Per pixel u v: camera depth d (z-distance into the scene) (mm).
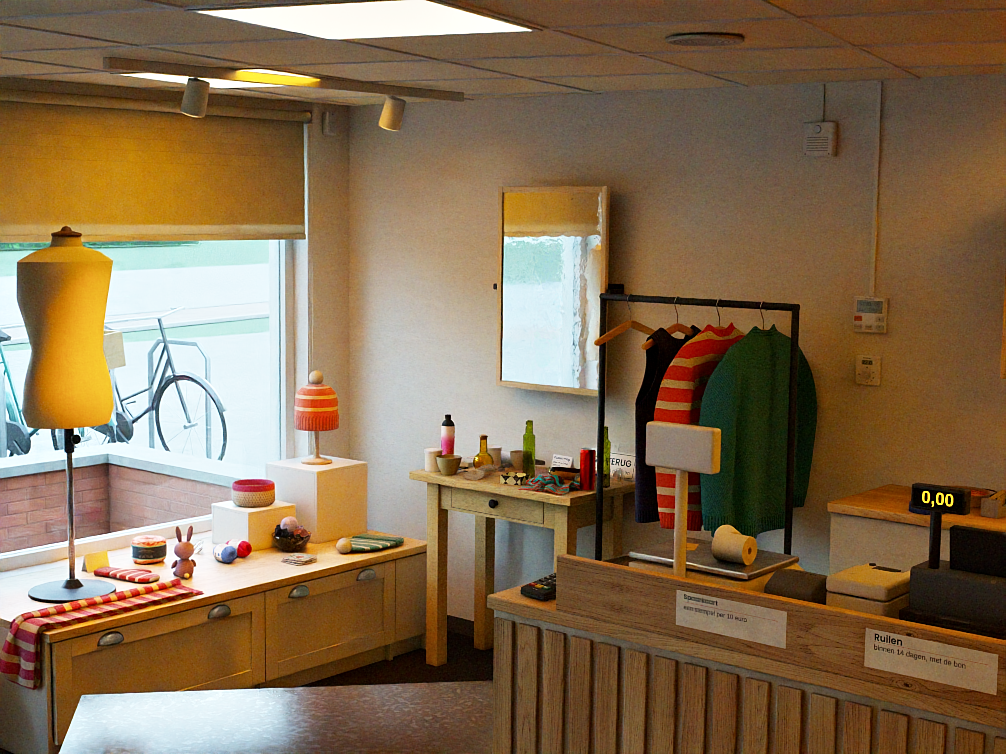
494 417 6179
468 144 6154
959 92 4803
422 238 6360
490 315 6150
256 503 5966
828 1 3170
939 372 4921
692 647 3102
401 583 5988
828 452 5205
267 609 5446
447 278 6286
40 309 5011
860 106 5027
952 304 4874
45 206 5433
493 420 6184
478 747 3809
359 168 6569
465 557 6344
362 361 6651
